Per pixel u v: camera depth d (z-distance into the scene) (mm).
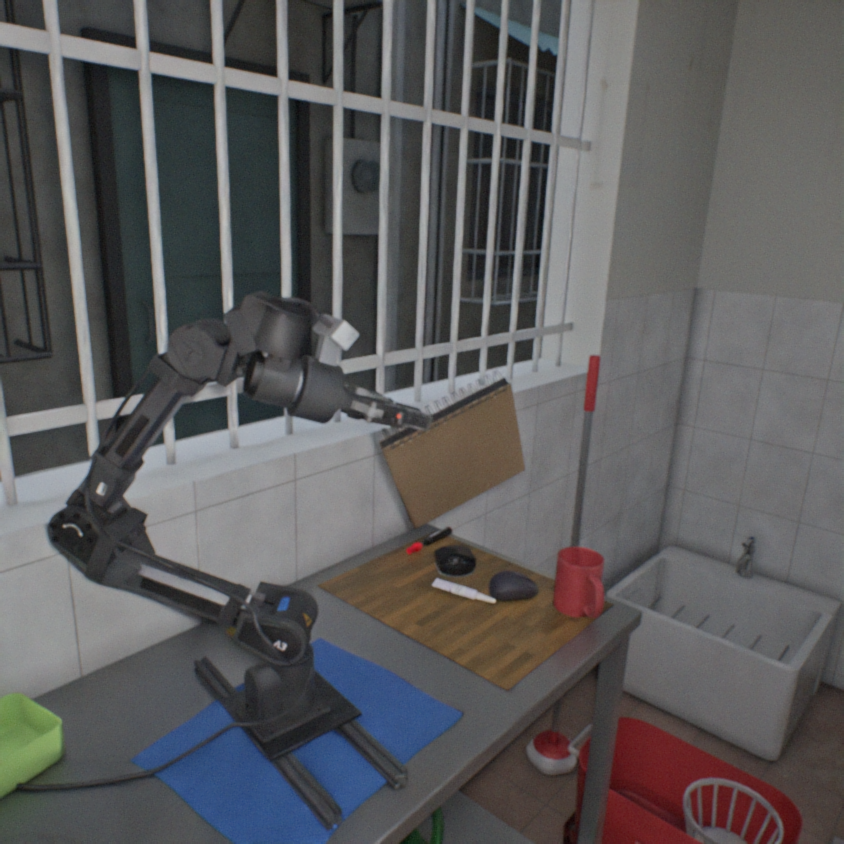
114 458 840
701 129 2250
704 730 2216
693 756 1784
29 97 2494
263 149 3196
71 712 964
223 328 827
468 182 4370
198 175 2989
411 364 4337
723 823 1758
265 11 3101
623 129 1887
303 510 1305
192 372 792
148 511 1065
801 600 2376
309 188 3408
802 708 2248
